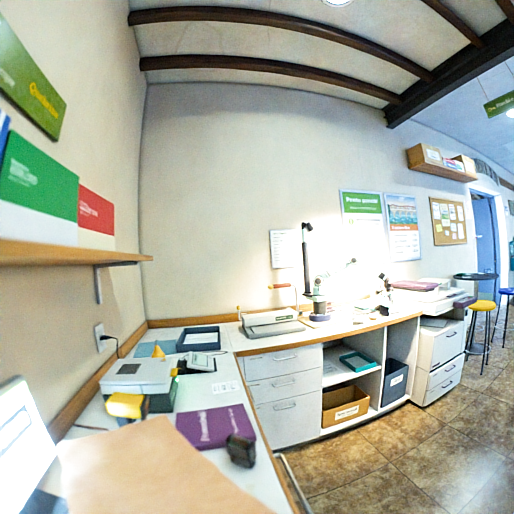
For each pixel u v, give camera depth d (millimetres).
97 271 881
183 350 1164
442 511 428
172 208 1702
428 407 1381
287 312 1559
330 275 1549
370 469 963
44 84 385
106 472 223
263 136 1872
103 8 524
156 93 1668
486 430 815
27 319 422
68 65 485
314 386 1266
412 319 1548
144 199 1655
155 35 1114
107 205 831
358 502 732
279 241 1864
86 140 767
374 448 1141
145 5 812
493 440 688
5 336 323
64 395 503
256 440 502
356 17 998
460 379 1573
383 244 2114
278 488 338
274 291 1865
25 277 436
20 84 283
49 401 421
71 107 596
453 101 1715
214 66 1488
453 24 675
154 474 249
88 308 793
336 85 1761
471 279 1922
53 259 332
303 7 975
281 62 1559
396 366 1643
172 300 1690
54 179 443
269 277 1858
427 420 1235
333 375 1414
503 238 3043
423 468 806
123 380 607
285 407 1190
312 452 1236
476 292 2036
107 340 925
